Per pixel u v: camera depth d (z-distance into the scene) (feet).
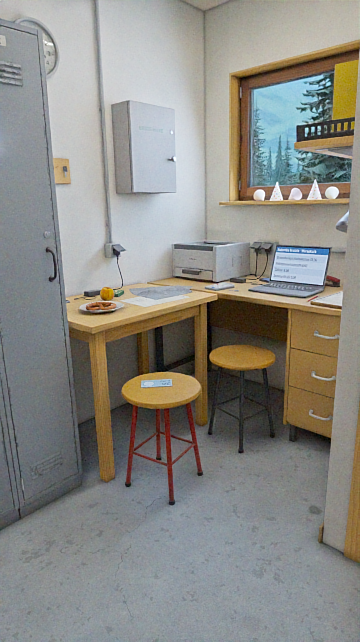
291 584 4.541
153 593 4.475
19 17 6.085
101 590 4.521
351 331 4.337
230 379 10.003
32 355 5.310
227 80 8.721
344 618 4.138
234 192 9.350
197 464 6.403
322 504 5.759
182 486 6.210
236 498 5.926
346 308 4.323
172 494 5.804
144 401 5.533
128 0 7.380
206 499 5.921
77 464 6.127
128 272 8.392
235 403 8.786
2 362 5.032
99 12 7.009
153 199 8.567
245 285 8.108
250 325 9.377
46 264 5.253
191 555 4.964
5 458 5.256
